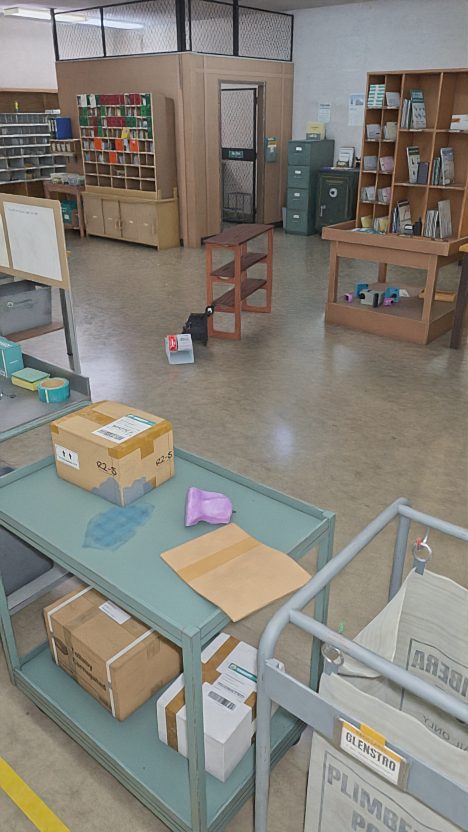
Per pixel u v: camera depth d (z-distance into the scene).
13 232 2.057
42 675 1.902
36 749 1.877
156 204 8.269
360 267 7.601
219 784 1.594
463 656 1.362
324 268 7.554
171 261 7.908
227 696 1.658
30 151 10.676
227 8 8.937
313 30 9.002
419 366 4.671
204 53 8.004
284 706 1.049
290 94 9.489
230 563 1.394
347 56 8.817
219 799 1.560
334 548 2.735
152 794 1.544
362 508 3.009
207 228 8.876
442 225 4.972
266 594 1.271
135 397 4.172
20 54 10.172
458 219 5.081
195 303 6.194
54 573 2.290
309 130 9.269
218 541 1.475
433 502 3.055
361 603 2.430
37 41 10.330
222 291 6.602
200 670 1.232
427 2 7.938
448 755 0.982
